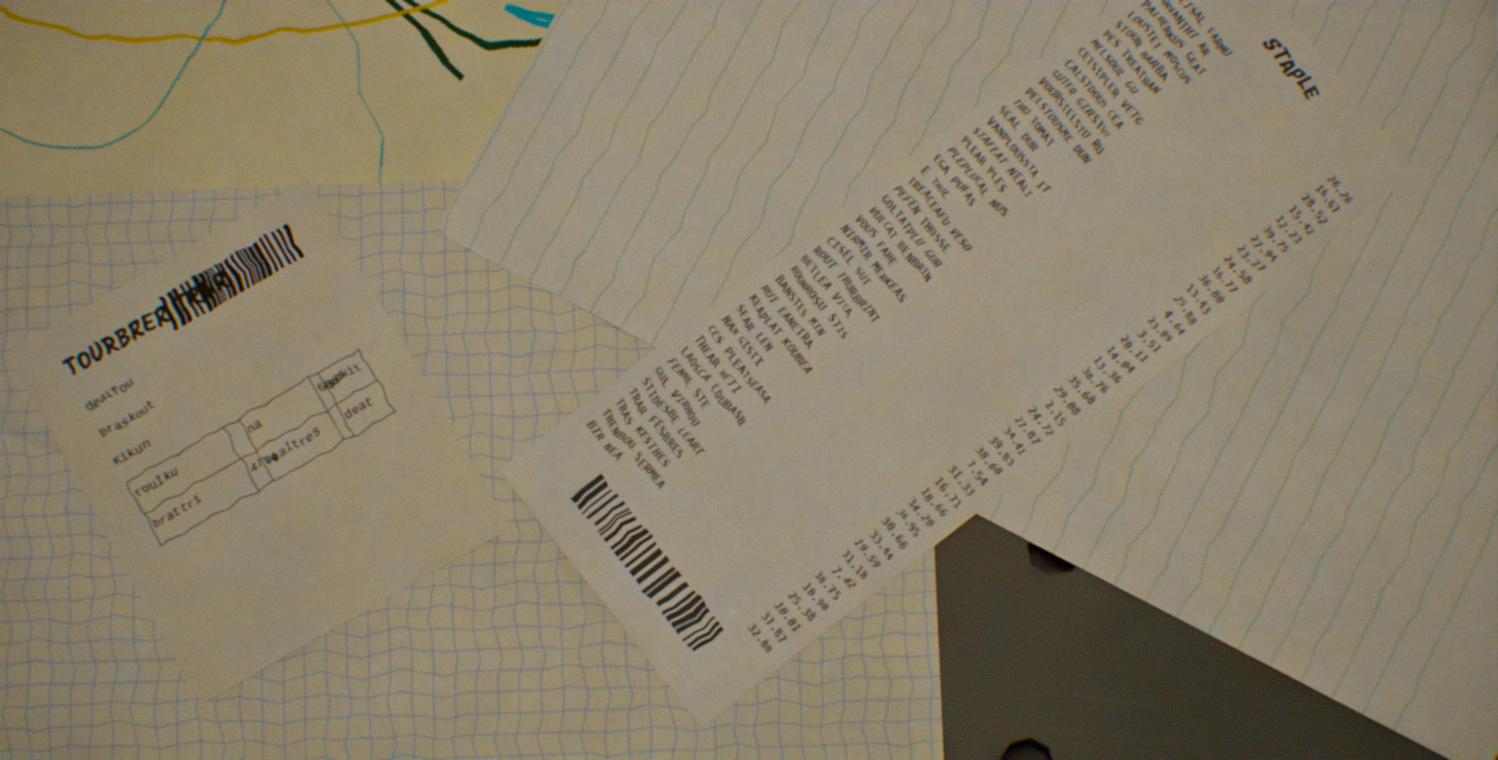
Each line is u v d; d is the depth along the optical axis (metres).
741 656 0.949
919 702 0.948
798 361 0.963
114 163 0.972
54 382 0.960
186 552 0.953
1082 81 0.978
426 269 0.967
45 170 0.972
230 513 0.955
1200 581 0.954
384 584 0.952
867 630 0.951
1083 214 0.971
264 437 0.958
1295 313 0.968
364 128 0.975
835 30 0.980
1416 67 0.980
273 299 0.965
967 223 0.970
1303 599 0.954
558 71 0.977
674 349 0.963
